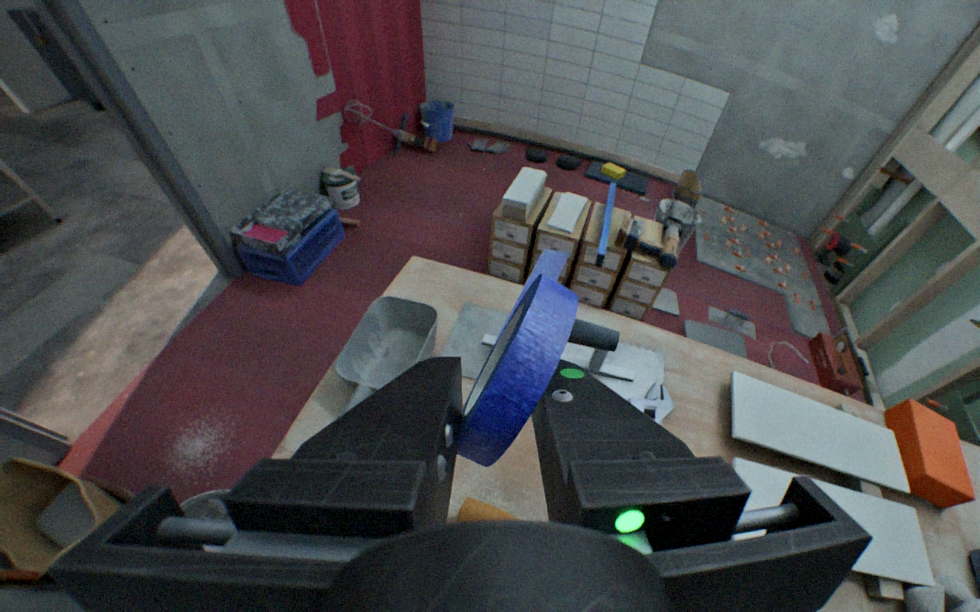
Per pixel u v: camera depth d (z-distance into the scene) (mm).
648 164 2368
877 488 394
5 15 1792
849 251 1956
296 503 51
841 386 1512
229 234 1297
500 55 2018
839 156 1930
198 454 984
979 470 464
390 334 430
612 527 60
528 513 344
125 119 831
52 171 1698
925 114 1497
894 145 1713
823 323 1863
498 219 1378
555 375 122
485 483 355
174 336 1201
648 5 1624
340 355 346
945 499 395
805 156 2007
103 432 950
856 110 1704
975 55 1236
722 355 503
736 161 2187
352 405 317
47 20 610
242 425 1067
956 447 418
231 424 1061
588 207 1502
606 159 2423
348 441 79
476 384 163
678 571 52
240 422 1071
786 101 1803
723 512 63
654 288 1442
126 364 1098
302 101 1394
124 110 813
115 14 687
